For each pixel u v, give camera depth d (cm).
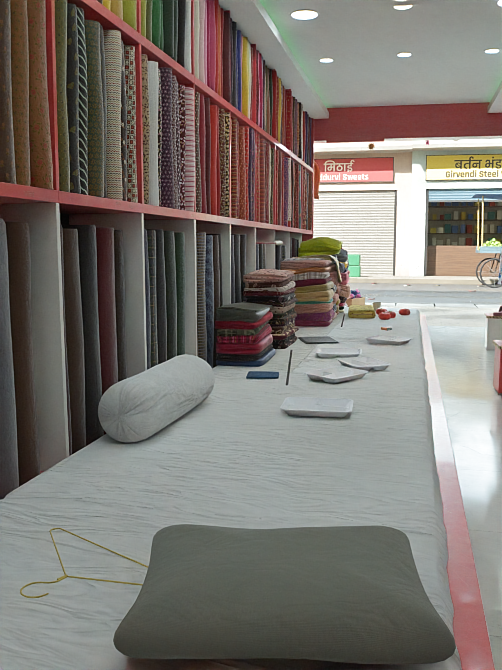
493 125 623.0
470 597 127.1
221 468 182.8
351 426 225.2
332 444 204.6
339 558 103.9
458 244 1976.9
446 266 1804.2
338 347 401.7
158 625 91.6
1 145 162.0
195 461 188.7
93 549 132.9
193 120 296.8
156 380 213.7
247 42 390.3
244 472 179.5
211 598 94.6
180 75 285.7
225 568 100.7
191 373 238.1
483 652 109.3
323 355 362.7
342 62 490.6
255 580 97.8
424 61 485.6
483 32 416.5
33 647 99.5
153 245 266.8
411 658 90.9
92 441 221.8
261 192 442.9
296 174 577.9
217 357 339.3
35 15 173.0
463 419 348.7
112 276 229.3
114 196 225.8
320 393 276.1
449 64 492.7
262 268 461.8
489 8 373.4
